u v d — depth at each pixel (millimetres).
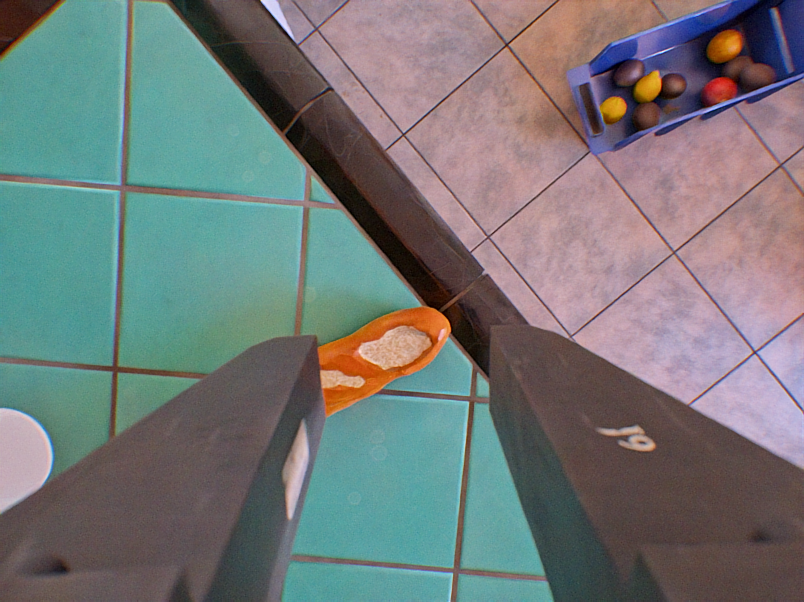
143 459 70
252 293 274
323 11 1144
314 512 282
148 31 264
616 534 53
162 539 55
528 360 95
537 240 1177
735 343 1191
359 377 251
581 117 1072
